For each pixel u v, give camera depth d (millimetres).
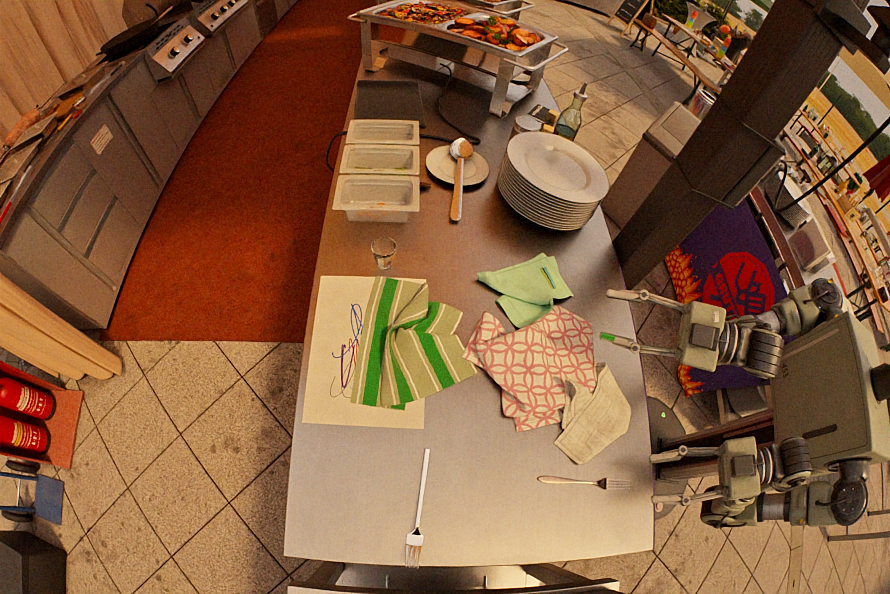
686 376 1474
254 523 1381
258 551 1346
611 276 702
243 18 2120
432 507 570
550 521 559
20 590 940
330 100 2189
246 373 1580
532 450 595
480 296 681
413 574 860
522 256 711
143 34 1201
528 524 559
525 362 601
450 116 863
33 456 1417
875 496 1195
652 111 2375
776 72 170
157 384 1556
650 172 1399
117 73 1138
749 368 366
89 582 1261
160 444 1472
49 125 959
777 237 887
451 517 565
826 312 387
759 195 934
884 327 1774
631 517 554
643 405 616
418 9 765
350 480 584
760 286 1031
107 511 1372
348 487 580
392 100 881
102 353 1376
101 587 1259
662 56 3121
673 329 1636
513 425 608
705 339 386
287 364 1579
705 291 1416
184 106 1839
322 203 1849
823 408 378
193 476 1433
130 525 1359
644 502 561
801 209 784
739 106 272
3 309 828
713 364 396
